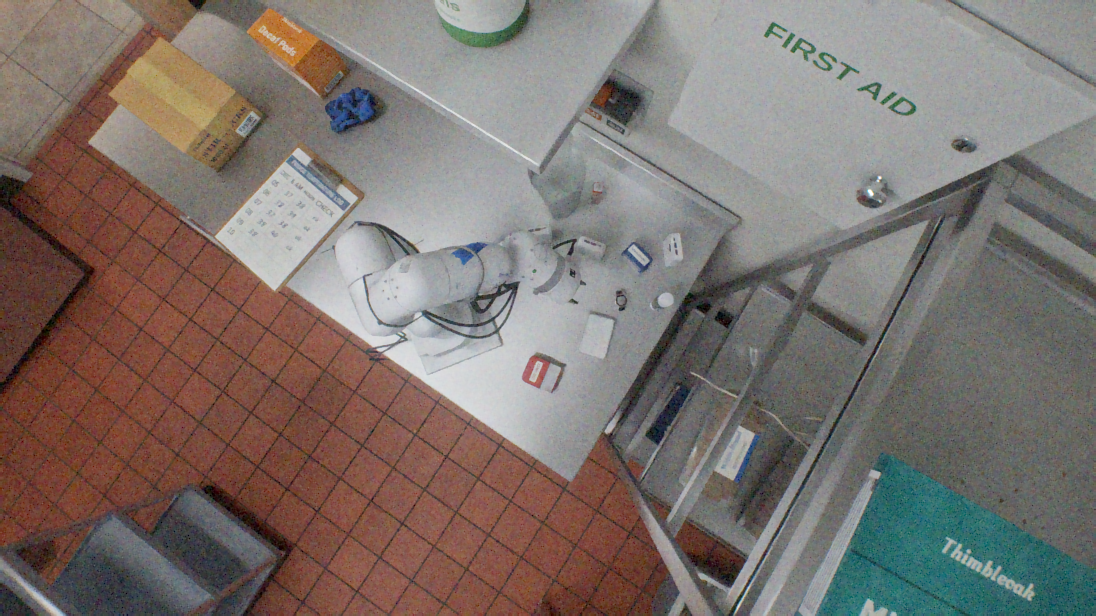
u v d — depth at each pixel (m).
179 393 2.078
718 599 1.842
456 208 1.287
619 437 1.860
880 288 1.094
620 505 1.999
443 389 1.207
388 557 1.964
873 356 0.622
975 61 0.400
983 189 0.547
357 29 0.713
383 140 1.321
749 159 0.722
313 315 2.137
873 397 0.517
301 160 1.307
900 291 0.639
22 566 1.179
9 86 2.334
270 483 2.014
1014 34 0.383
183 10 1.534
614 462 1.442
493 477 2.019
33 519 1.984
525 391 1.206
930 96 0.454
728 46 0.551
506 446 2.041
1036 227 0.678
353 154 1.314
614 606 1.931
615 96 1.002
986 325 0.642
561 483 2.015
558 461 1.177
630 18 0.715
